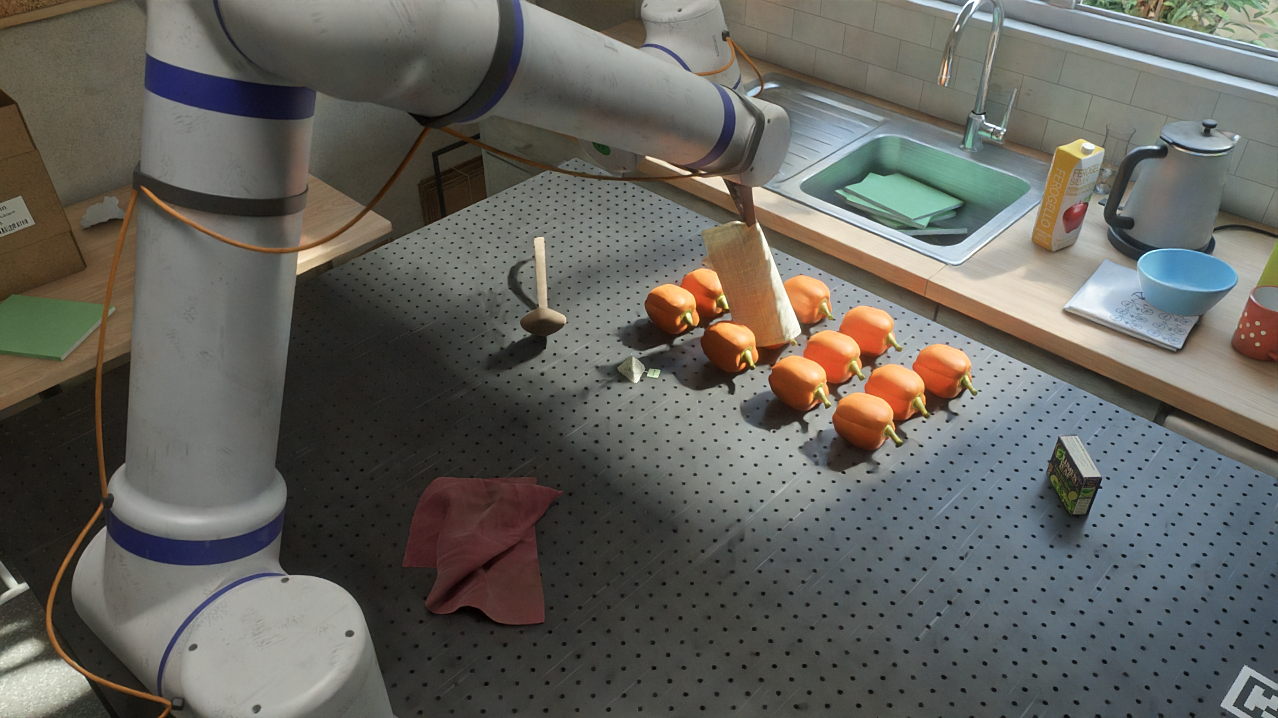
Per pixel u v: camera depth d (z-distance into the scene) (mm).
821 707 1118
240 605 883
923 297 1796
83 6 2131
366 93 697
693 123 1021
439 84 725
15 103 1863
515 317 1716
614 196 2048
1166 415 1590
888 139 2202
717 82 1287
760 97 2364
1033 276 1750
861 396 1437
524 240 1913
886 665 1161
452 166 3104
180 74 747
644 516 1347
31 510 1360
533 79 810
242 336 839
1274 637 1189
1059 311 1666
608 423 1496
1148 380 1539
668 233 1931
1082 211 1774
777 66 2511
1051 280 1740
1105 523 1334
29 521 1344
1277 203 1853
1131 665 1159
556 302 1748
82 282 2044
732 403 1531
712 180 2035
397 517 1347
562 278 1808
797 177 2039
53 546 1309
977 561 1283
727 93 1093
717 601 1234
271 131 781
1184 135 1688
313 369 1602
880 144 2205
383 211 2982
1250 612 1218
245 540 912
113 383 1576
